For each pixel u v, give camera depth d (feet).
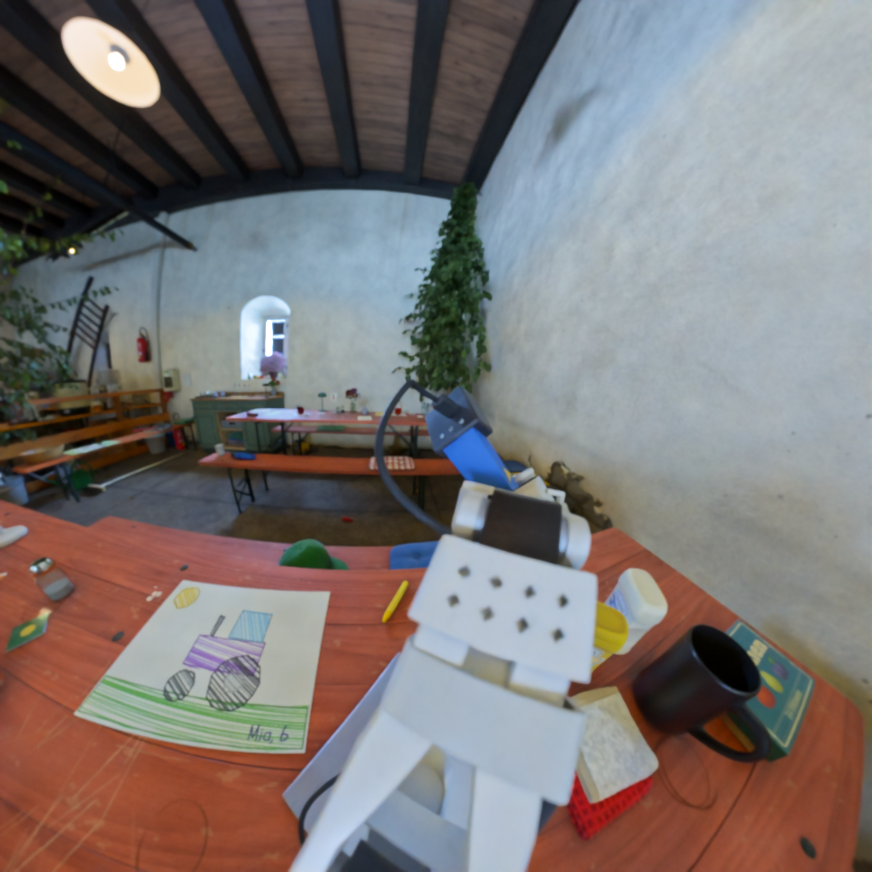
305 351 8.637
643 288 1.905
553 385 3.973
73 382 3.015
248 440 7.632
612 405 2.628
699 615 0.609
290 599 0.816
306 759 0.259
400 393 0.365
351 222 7.337
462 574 0.185
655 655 0.514
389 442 10.614
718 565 1.087
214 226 5.724
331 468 4.501
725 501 1.150
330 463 4.763
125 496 3.294
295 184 5.835
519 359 5.216
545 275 3.883
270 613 0.711
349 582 1.010
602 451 2.795
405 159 5.484
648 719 0.296
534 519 0.216
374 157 5.662
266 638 0.595
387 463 4.941
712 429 1.323
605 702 0.387
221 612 0.624
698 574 1.244
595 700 0.404
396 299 8.842
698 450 1.456
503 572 0.169
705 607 0.636
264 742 0.264
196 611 0.574
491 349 6.884
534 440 4.610
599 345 2.792
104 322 4.865
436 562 0.190
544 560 0.180
